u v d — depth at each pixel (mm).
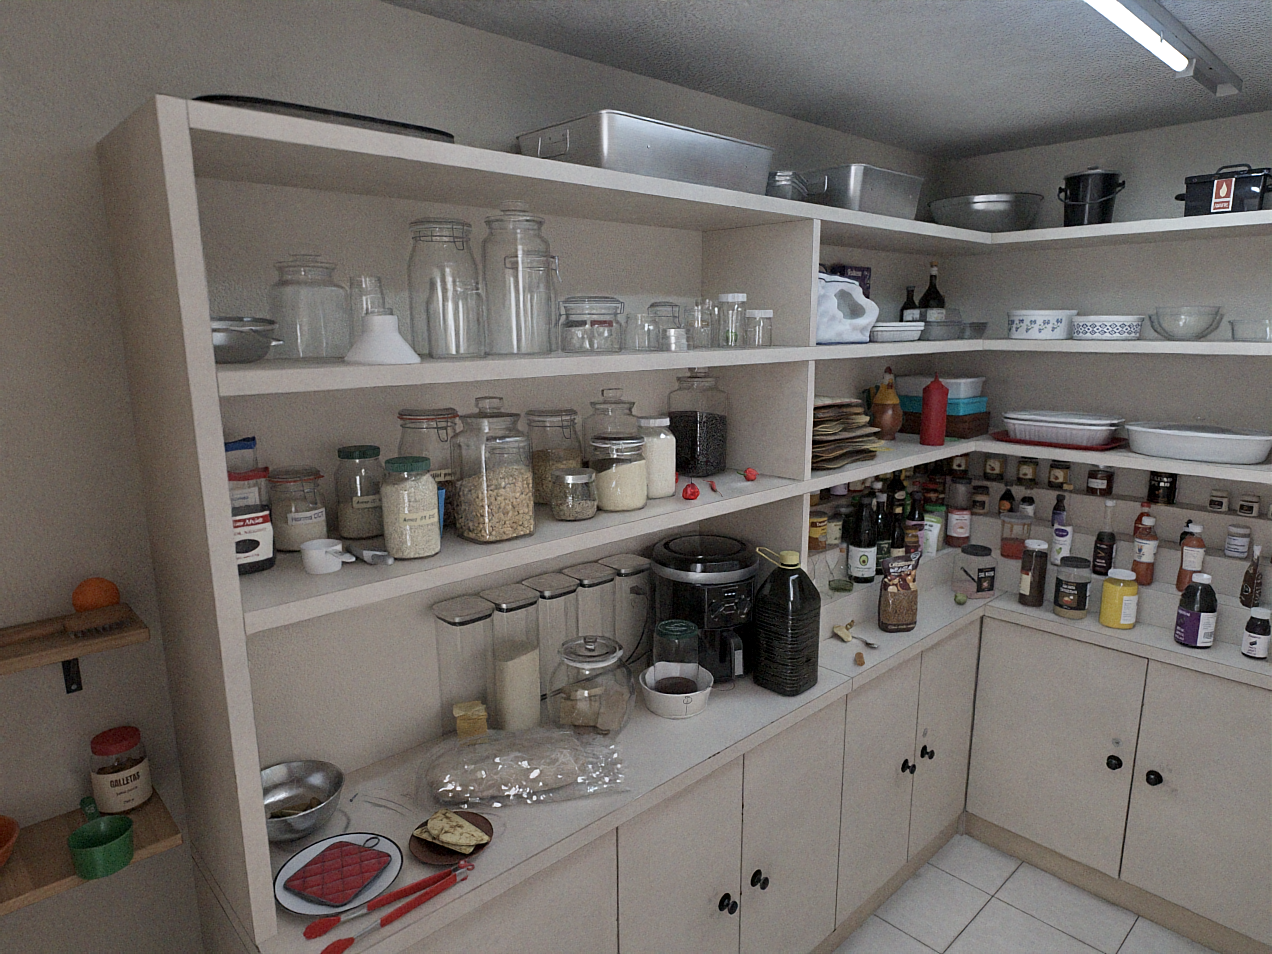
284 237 1439
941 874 2655
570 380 1936
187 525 1150
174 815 1451
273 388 1114
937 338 2525
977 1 1513
